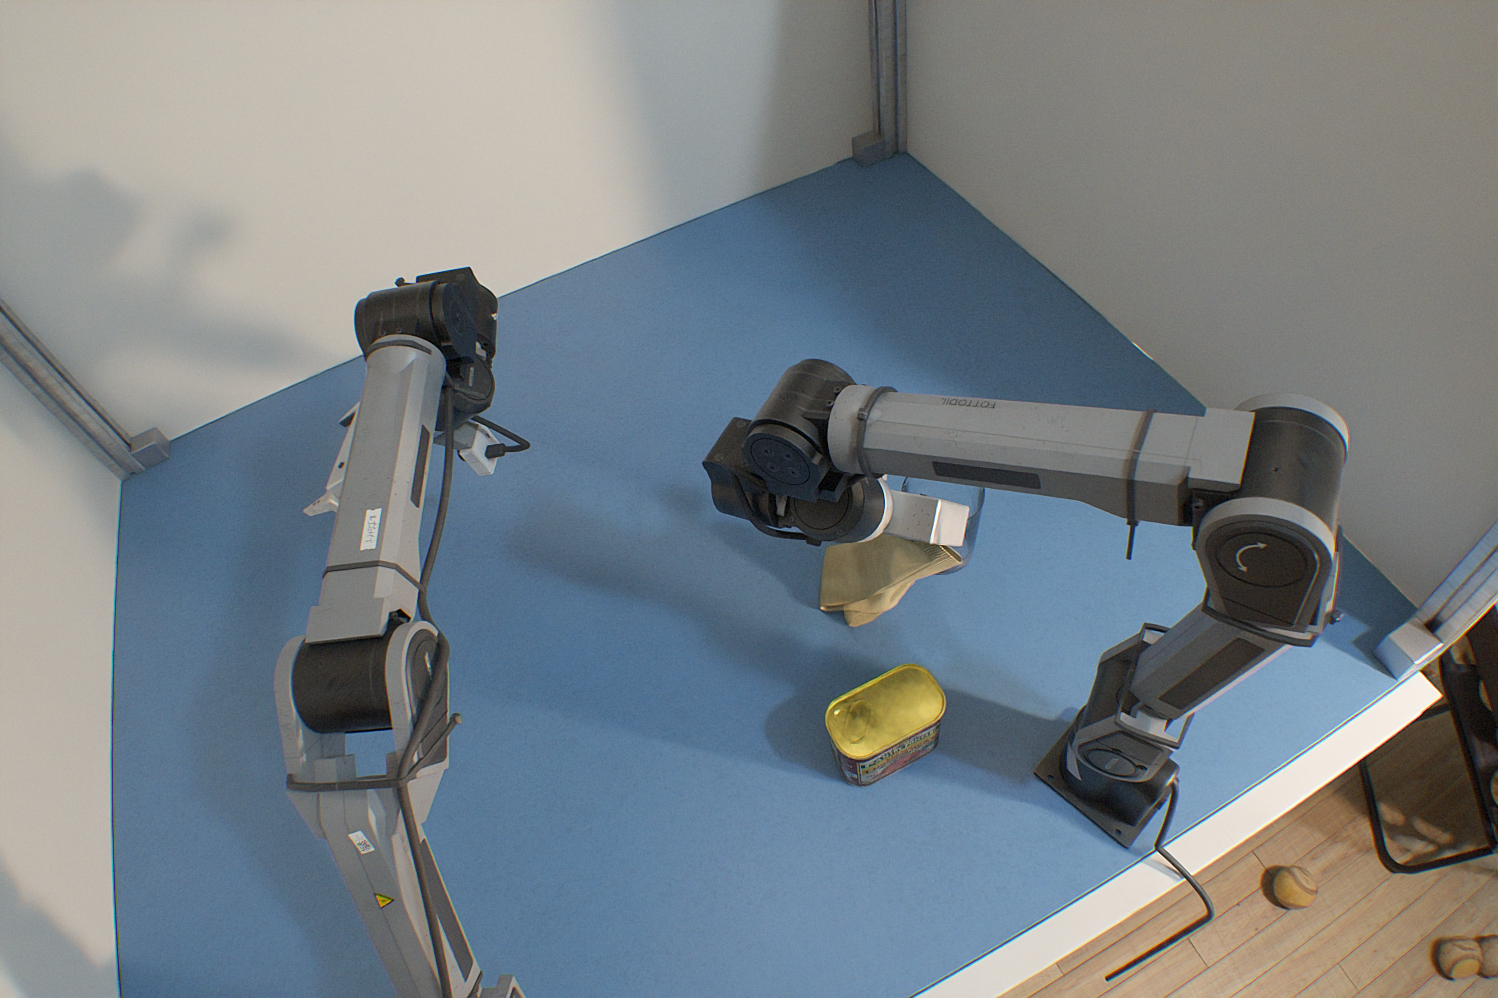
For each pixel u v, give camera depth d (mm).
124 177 909
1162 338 971
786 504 616
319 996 695
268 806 811
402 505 526
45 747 768
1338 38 607
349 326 1179
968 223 1208
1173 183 849
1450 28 518
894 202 1262
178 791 832
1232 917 1379
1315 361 774
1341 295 715
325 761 478
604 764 795
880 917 682
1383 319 683
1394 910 1332
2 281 915
